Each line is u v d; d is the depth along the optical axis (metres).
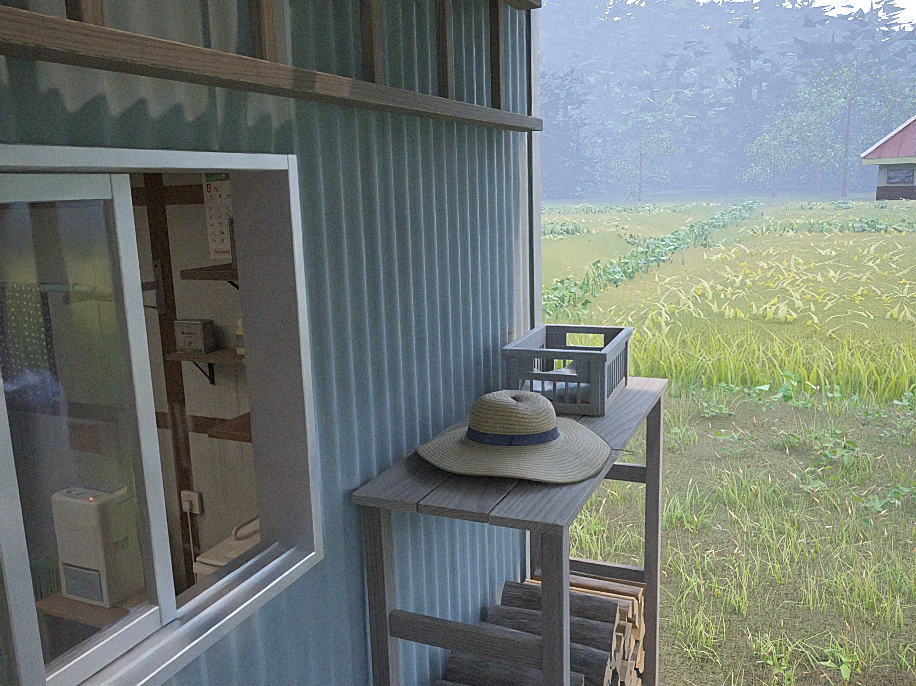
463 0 1.881
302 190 1.330
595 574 2.387
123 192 1.044
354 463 1.501
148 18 1.005
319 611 1.427
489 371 2.125
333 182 1.396
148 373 1.100
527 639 1.423
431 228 1.761
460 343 1.934
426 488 1.481
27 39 0.728
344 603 1.493
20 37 0.721
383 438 1.610
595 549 4.011
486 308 2.090
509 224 2.221
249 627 1.242
